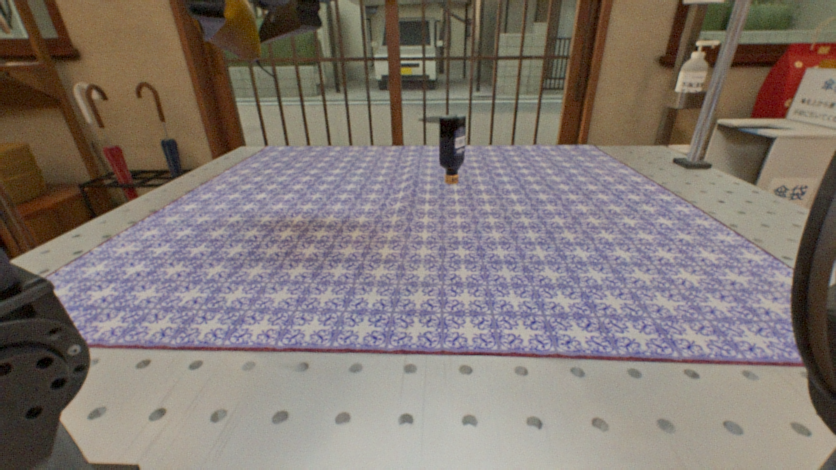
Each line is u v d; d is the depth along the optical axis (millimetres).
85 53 1517
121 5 1438
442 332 382
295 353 359
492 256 519
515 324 392
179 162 1640
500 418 294
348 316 406
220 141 1711
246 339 375
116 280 475
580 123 1635
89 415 301
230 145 1768
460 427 287
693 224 606
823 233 121
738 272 477
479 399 310
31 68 1417
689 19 1330
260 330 387
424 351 358
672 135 1631
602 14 1421
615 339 370
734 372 332
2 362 156
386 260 513
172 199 736
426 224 616
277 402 309
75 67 1542
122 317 409
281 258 521
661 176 832
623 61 1500
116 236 587
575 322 393
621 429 284
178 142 1678
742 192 737
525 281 463
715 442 274
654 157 974
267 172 887
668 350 356
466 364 344
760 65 1500
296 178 843
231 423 292
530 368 339
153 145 1686
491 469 258
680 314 403
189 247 552
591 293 439
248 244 559
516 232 586
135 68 1540
